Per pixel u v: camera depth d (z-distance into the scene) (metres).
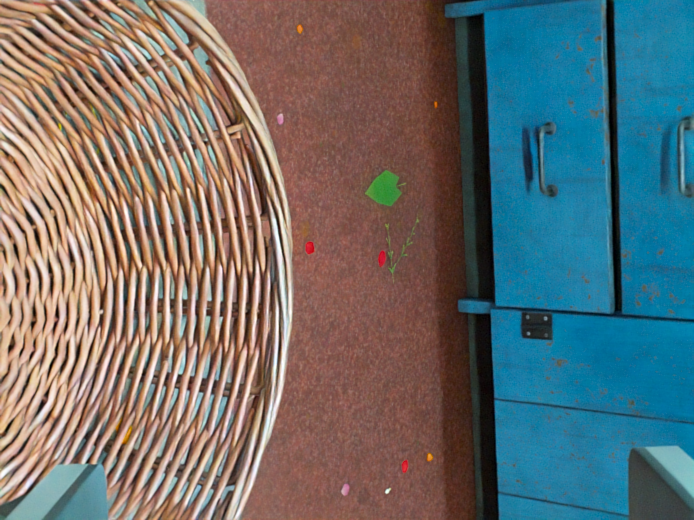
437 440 2.034
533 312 1.961
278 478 1.702
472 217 2.065
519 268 1.965
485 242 2.055
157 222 0.513
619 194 1.840
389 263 1.905
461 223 2.074
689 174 1.767
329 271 1.781
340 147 1.794
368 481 1.877
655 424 1.854
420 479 1.996
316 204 1.752
